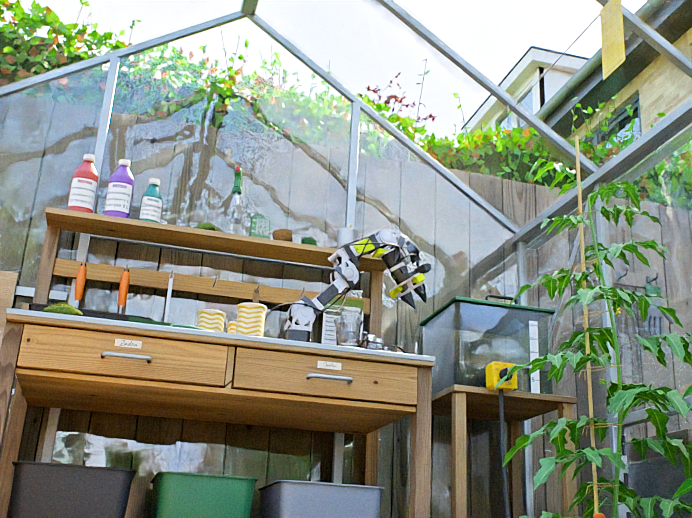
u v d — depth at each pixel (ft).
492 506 10.235
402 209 11.257
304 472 9.740
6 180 9.907
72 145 10.271
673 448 7.113
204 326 8.301
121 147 10.441
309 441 9.876
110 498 7.366
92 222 9.413
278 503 7.855
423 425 8.184
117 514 7.350
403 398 8.192
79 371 7.441
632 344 11.553
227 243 9.838
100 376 7.528
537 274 11.544
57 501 7.245
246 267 10.373
